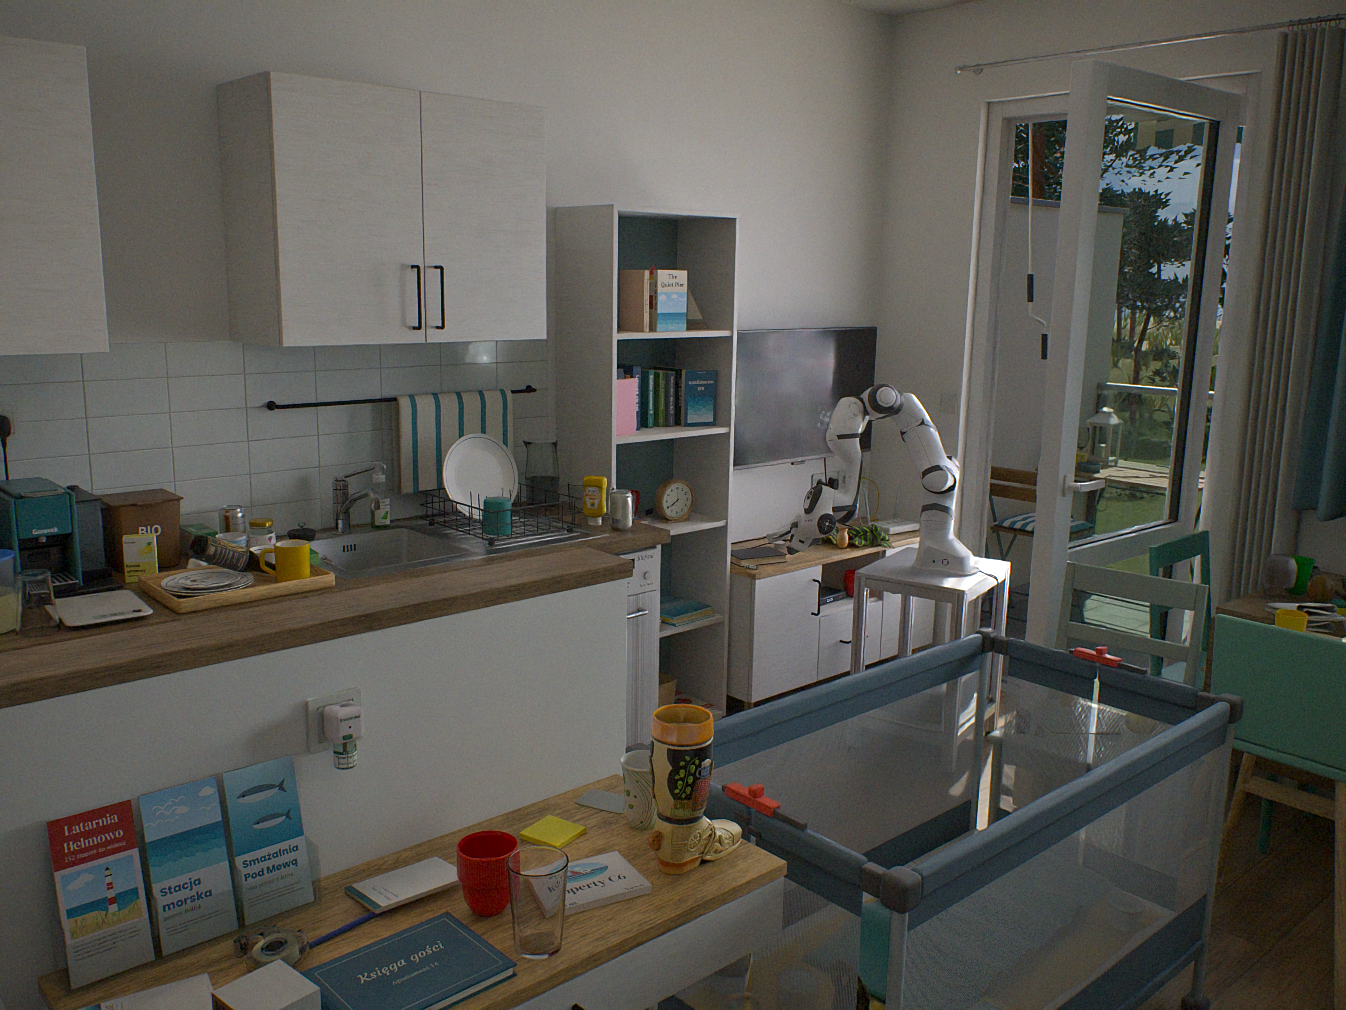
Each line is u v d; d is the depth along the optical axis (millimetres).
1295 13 3554
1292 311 3522
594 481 3422
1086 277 3308
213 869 1542
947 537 3947
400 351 3404
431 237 3055
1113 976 2311
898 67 4652
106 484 2913
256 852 1583
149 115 2851
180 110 2897
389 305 3005
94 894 1446
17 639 2314
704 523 3979
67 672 1419
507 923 1589
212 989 1431
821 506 3827
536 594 1886
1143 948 2391
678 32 3923
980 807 3651
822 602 4410
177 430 3009
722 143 4137
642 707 3492
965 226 4508
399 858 1759
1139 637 3196
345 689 1679
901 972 1752
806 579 4213
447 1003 1406
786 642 4193
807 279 4552
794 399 4437
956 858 1806
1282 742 2649
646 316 3691
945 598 3771
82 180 2478
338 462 3328
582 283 3638
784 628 4173
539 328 3333
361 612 1685
